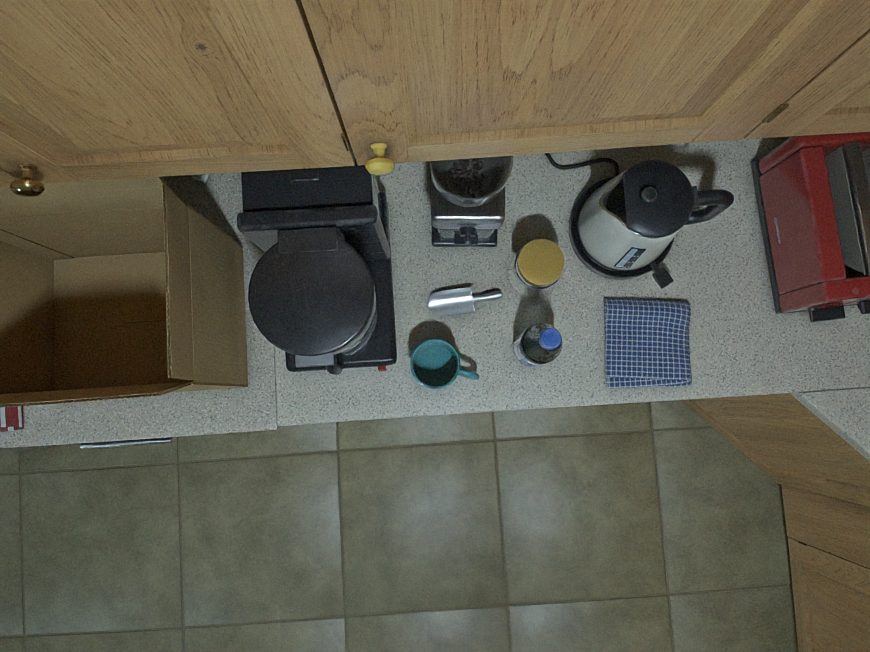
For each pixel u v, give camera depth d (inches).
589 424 88.29
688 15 23.69
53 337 52.80
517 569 86.52
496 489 87.49
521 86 28.25
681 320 52.61
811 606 78.31
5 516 87.19
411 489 87.49
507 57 25.76
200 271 43.76
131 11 21.31
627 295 53.63
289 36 23.25
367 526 87.04
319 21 22.46
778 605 86.07
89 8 20.98
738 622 85.87
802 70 28.43
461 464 87.79
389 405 52.79
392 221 54.23
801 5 24.02
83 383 52.66
